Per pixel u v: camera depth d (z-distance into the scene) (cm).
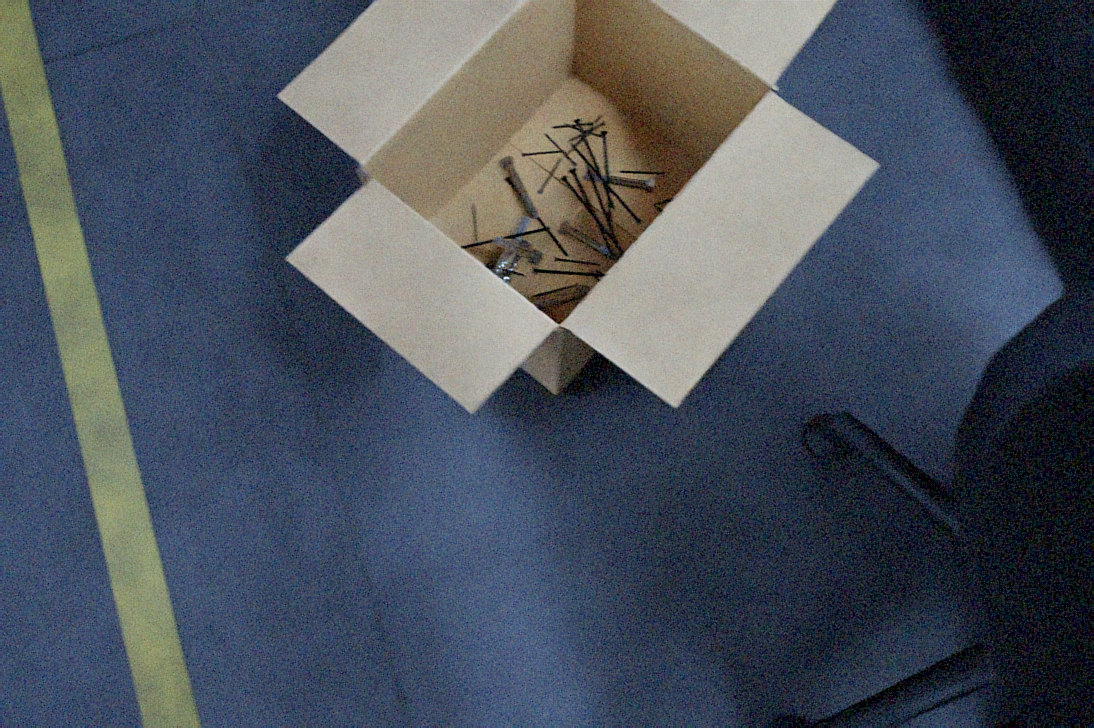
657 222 89.1
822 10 94.8
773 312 110.1
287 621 101.2
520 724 98.5
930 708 90.3
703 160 112.5
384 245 88.8
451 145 103.4
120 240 112.6
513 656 100.2
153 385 108.0
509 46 98.9
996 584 38.5
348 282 87.6
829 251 112.1
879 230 112.8
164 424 106.8
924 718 98.5
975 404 58.4
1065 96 117.4
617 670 99.8
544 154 114.5
